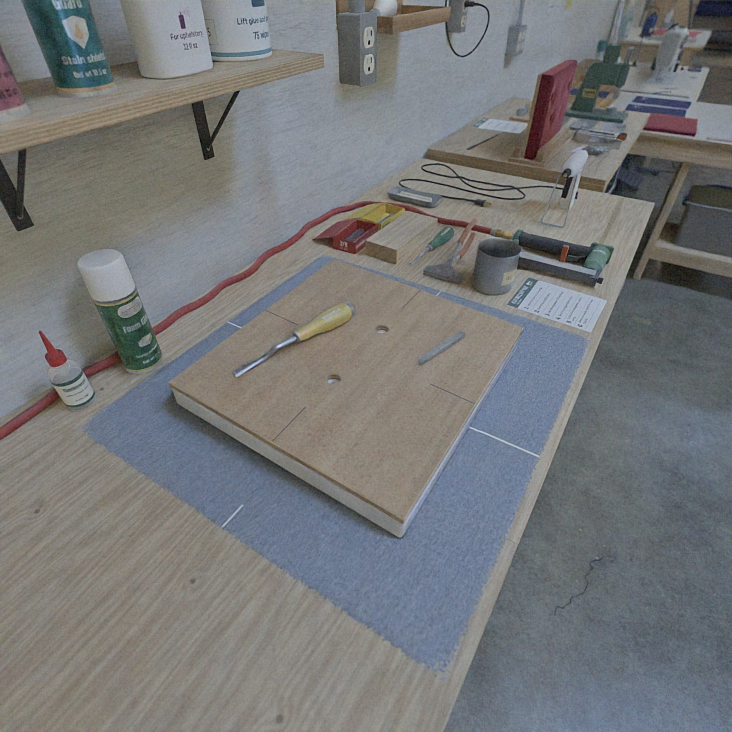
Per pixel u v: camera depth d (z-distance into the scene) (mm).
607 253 1037
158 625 500
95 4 650
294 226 1195
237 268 1073
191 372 704
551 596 1363
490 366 728
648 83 3068
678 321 2370
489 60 1875
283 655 478
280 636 492
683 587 1380
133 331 749
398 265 1074
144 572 544
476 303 954
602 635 1285
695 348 2209
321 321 755
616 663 1234
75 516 598
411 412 655
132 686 459
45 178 673
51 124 467
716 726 1132
